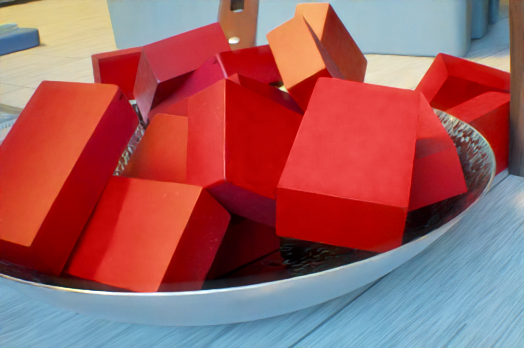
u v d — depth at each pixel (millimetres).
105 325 328
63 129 311
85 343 313
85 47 1193
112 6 1086
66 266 302
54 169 297
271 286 236
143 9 1062
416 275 355
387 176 278
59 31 1467
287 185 272
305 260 376
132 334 319
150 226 291
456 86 494
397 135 301
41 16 1866
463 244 383
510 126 467
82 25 1527
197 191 289
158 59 415
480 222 409
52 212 285
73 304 255
